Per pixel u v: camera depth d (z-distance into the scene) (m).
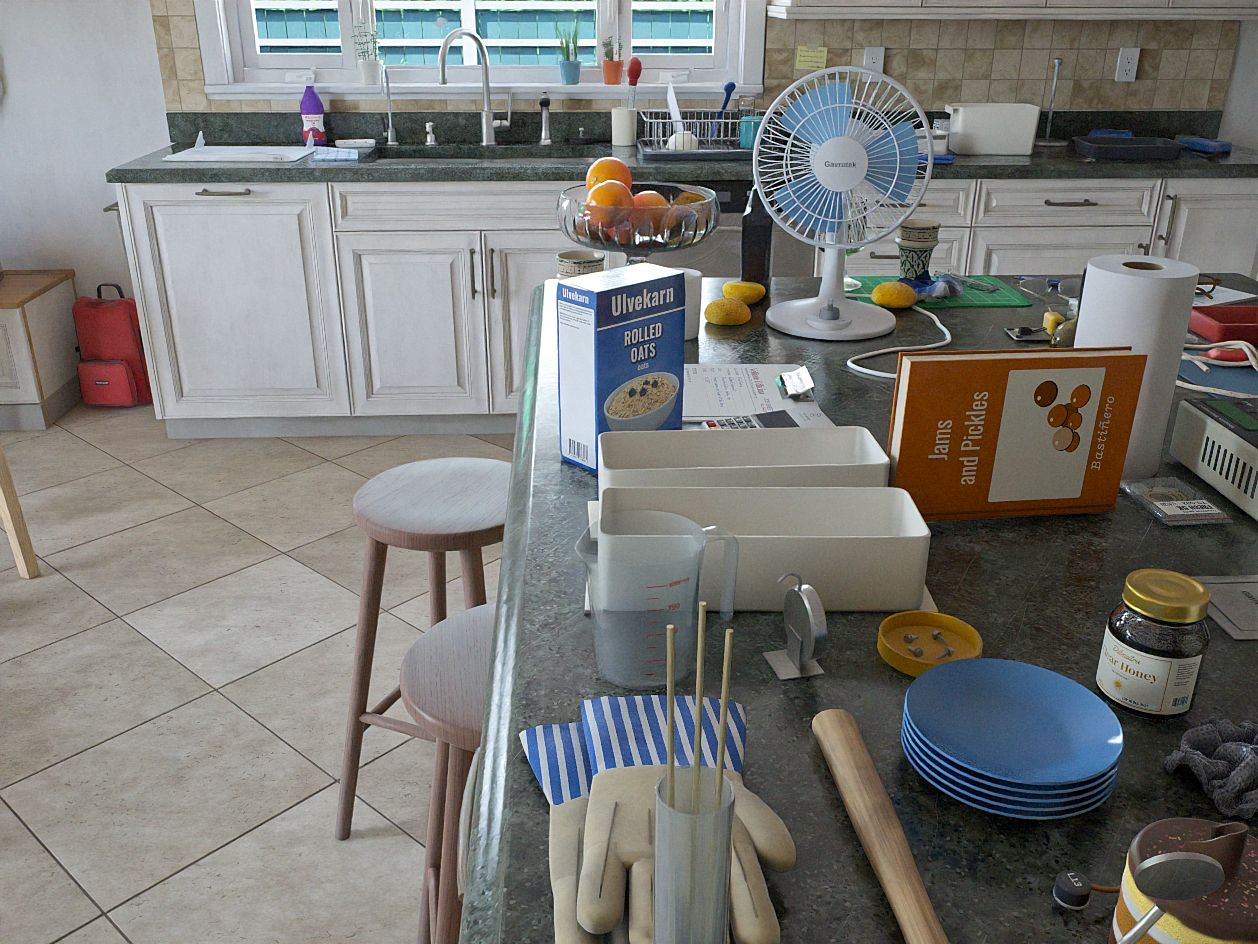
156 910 1.859
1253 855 0.601
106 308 3.952
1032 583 1.030
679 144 3.566
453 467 1.950
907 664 0.888
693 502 1.046
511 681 0.895
